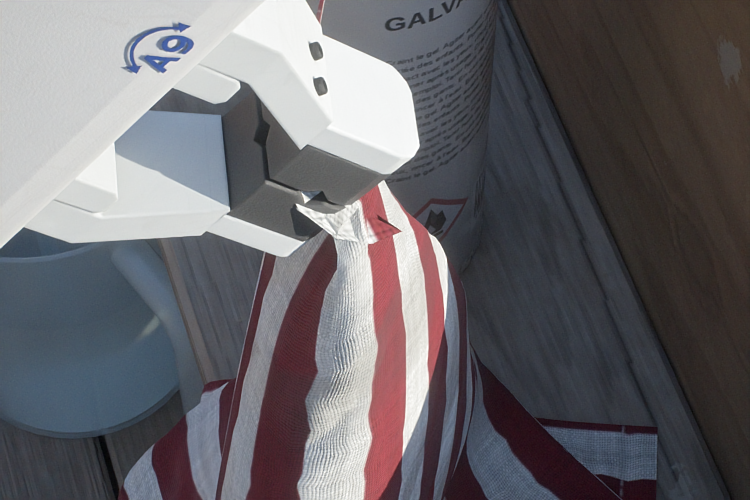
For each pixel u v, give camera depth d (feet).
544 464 1.783
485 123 1.746
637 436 1.806
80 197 1.046
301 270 1.173
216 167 1.090
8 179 0.986
